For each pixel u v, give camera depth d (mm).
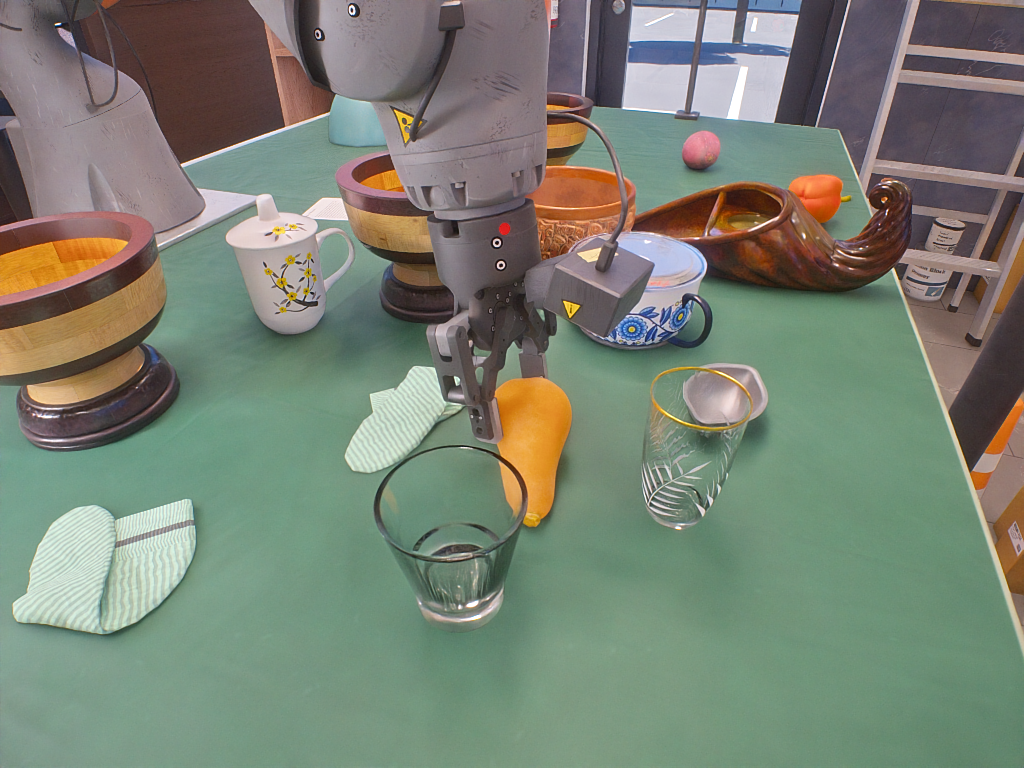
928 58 2030
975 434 747
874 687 322
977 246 2089
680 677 329
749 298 700
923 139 2178
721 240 686
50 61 697
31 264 500
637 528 417
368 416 517
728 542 406
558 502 436
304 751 295
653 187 1039
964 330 2157
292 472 460
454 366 381
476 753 296
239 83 2507
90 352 426
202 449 480
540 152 357
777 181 1080
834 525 418
